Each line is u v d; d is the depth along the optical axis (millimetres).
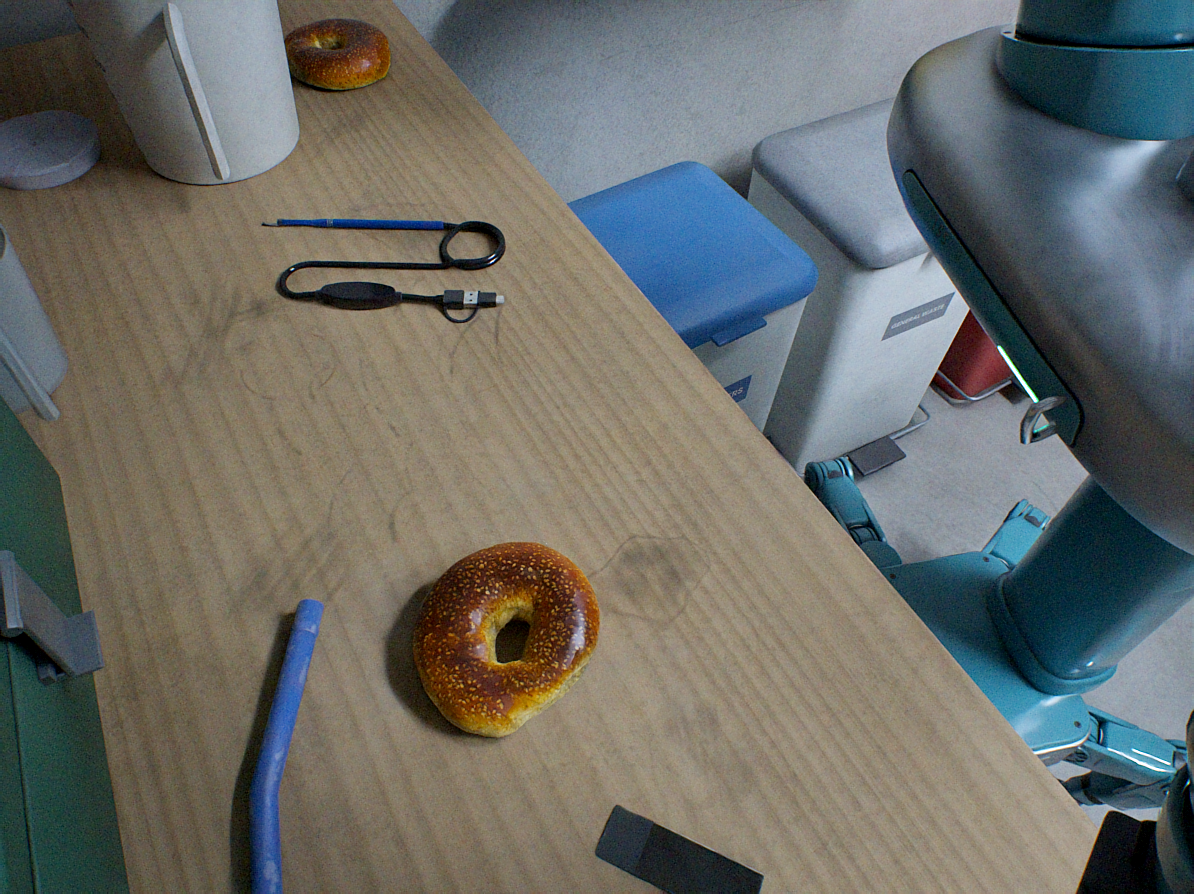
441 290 664
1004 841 436
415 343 631
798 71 1438
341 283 650
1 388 597
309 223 701
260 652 487
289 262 679
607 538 536
